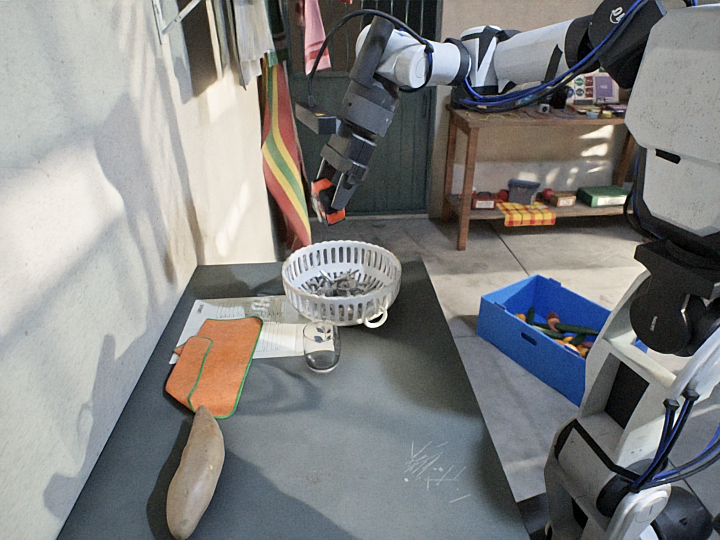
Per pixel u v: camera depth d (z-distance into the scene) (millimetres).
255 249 1981
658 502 808
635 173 721
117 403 720
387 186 3442
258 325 912
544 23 2953
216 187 1374
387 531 557
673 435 707
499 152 3353
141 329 818
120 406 729
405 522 567
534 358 1983
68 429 590
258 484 614
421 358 833
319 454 655
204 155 1261
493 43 874
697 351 672
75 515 578
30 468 516
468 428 693
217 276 1098
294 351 852
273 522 568
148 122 887
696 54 533
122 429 697
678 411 759
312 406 734
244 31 1079
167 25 1013
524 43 824
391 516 573
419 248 3109
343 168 755
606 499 820
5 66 503
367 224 3466
